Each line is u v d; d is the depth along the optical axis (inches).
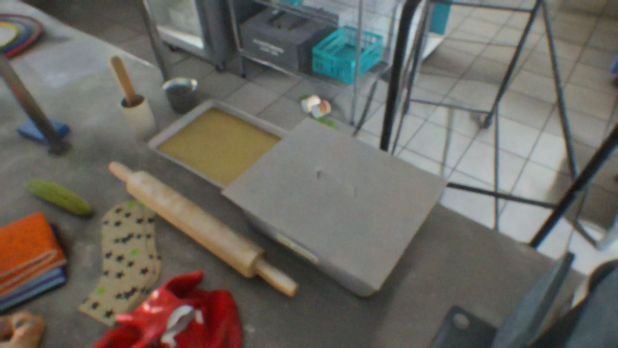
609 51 112.84
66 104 41.49
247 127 37.65
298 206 26.40
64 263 27.69
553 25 124.15
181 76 108.56
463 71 107.64
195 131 37.31
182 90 40.95
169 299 22.80
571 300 23.72
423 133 90.40
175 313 22.53
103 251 28.84
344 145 30.47
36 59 47.77
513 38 119.25
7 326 24.25
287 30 93.61
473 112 95.31
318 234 24.82
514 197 40.70
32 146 37.05
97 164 35.25
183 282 24.45
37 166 35.21
